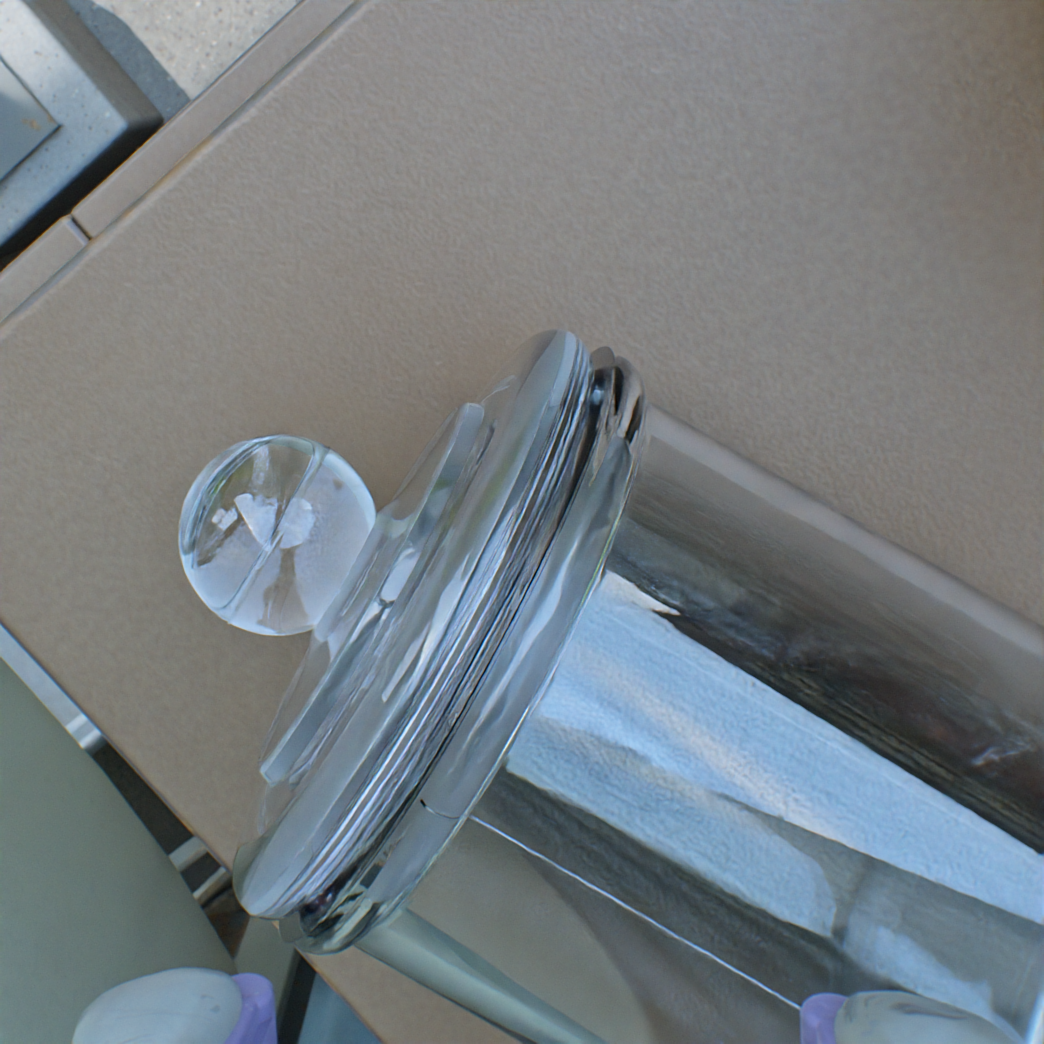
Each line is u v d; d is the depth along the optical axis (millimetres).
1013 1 194
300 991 617
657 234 206
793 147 201
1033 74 196
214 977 103
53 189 940
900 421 209
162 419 221
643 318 209
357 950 241
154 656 232
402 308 213
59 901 375
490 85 204
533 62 202
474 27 202
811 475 212
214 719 233
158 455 223
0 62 917
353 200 210
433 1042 243
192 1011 99
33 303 220
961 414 208
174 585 228
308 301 214
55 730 425
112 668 233
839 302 206
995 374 206
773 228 204
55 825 394
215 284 215
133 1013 99
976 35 195
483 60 203
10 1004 337
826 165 201
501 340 213
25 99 921
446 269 211
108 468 224
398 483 220
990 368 206
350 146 208
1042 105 197
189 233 214
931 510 212
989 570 213
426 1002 242
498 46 202
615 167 205
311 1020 896
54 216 1011
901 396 208
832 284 205
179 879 431
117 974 375
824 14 197
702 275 207
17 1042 332
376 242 211
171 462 223
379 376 216
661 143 203
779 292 206
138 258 216
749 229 205
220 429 221
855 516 213
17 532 229
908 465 211
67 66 919
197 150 211
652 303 209
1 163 933
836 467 212
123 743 236
